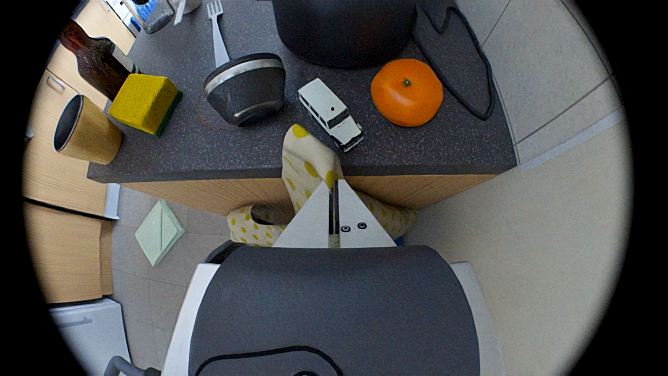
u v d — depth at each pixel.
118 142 0.236
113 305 0.915
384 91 0.196
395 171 0.241
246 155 0.228
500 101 0.236
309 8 0.169
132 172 0.231
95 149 0.196
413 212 0.485
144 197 1.176
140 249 1.101
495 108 0.233
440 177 0.265
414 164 0.221
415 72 0.188
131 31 1.049
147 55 0.281
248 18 0.280
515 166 0.218
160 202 1.130
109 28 0.823
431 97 0.189
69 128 0.179
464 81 0.242
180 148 0.234
